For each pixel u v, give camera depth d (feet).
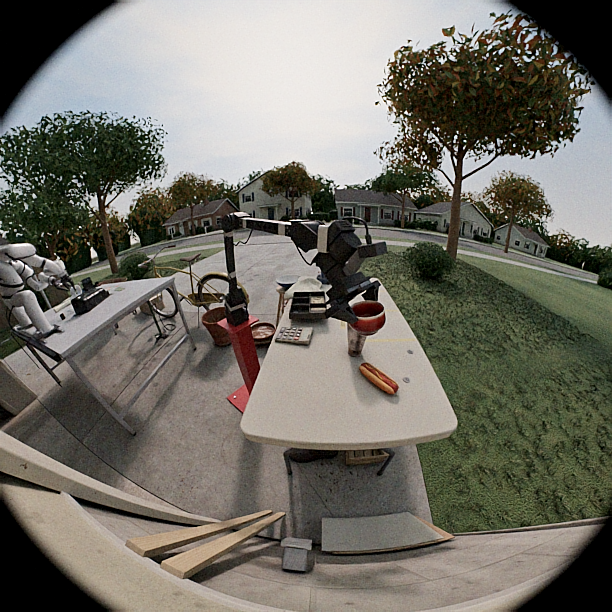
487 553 0.405
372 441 1.250
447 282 11.538
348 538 1.275
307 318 2.785
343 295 1.428
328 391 1.750
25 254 1.302
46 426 1.889
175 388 4.308
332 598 0.295
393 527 1.407
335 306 1.282
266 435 1.325
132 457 2.258
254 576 0.416
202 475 2.415
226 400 4.194
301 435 1.337
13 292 1.225
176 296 4.921
